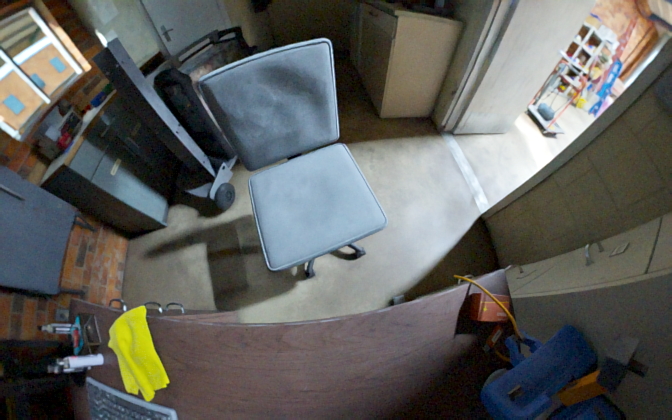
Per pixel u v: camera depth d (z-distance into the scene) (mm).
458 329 259
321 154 778
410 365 238
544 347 140
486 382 202
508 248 901
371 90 1594
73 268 492
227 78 404
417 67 1103
